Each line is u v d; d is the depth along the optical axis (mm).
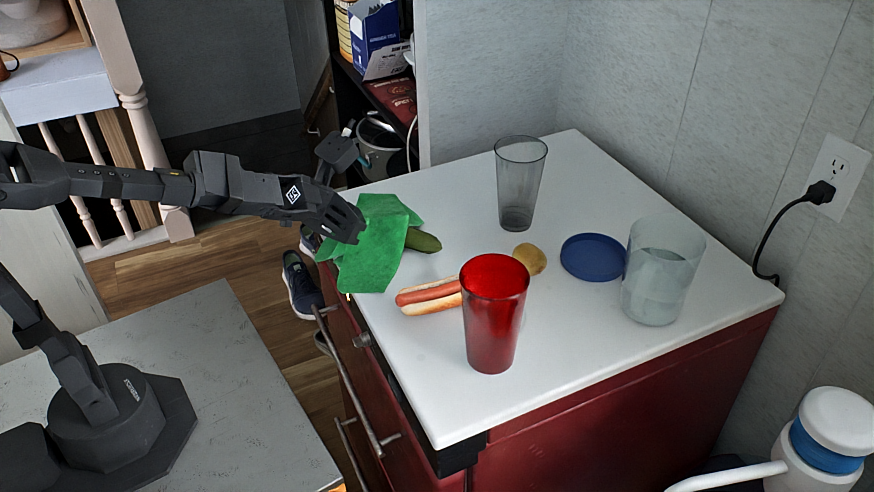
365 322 980
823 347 986
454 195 1160
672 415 1045
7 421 929
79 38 2174
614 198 1146
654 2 1097
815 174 909
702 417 1107
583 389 862
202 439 901
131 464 863
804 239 960
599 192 1161
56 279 1388
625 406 948
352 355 1173
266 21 3837
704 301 949
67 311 1445
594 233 1046
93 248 2379
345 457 1728
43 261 1351
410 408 863
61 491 835
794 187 949
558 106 1465
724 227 1101
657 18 1101
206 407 942
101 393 793
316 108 3495
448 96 1325
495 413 805
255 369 995
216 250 2389
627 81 1219
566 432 914
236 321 1072
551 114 1477
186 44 3718
